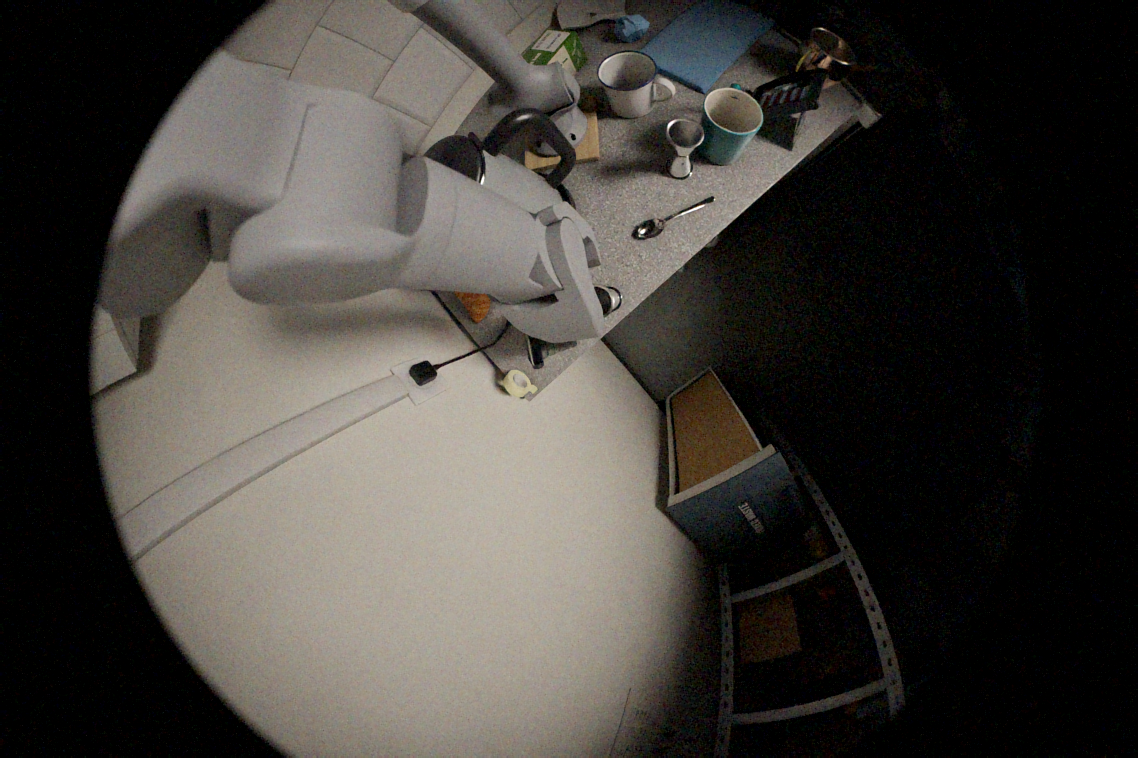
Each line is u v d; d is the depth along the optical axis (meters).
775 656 0.246
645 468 0.752
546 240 0.150
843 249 0.693
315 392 0.236
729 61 0.157
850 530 1.019
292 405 0.201
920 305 0.513
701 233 0.305
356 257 0.051
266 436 0.149
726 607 0.483
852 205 0.584
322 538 0.153
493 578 0.261
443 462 0.330
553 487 0.450
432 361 0.432
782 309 0.936
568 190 0.348
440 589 0.208
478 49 0.105
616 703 0.180
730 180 0.258
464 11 0.060
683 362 1.216
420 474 0.293
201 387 0.100
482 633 0.195
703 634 0.388
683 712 0.186
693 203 0.293
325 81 0.102
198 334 0.106
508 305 0.199
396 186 0.065
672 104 0.236
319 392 0.240
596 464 0.591
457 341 0.516
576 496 0.474
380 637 0.125
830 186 0.608
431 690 0.108
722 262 0.985
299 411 0.206
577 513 0.445
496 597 0.243
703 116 0.181
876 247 0.588
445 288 0.114
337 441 0.230
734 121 0.197
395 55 0.138
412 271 0.084
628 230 0.342
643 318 1.219
